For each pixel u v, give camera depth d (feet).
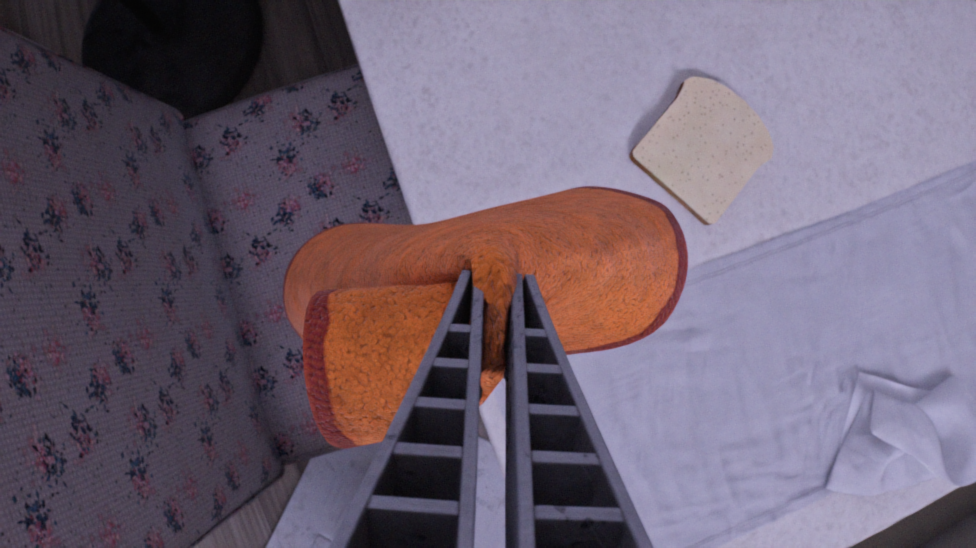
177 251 2.523
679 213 2.073
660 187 2.072
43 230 1.737
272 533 4.353
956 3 2.185
